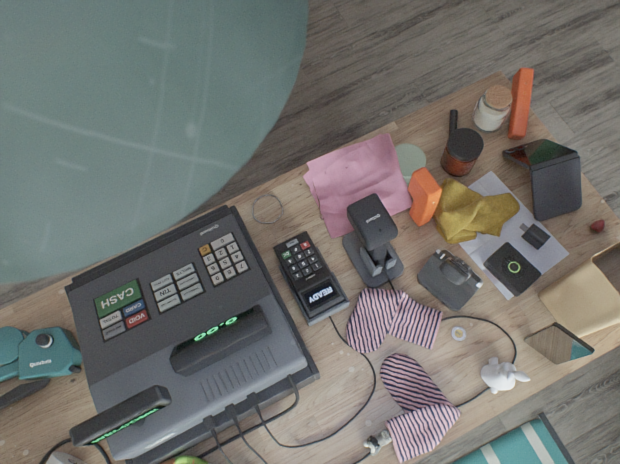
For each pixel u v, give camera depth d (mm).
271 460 987
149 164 190
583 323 964
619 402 1851
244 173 2231
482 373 1008
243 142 211
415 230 1133
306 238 1095
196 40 185
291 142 2273
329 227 1142
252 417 1015
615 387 1868
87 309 954
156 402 744
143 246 1049
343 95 2345
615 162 2172
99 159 181
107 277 987
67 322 1097
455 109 1213
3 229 186
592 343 1035
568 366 1022
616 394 1860
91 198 187
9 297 2087
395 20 2476
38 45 156
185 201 205
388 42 2434
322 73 2391
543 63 2356
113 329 916
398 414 1005
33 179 176
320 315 1038
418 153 1141
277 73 218
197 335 882
